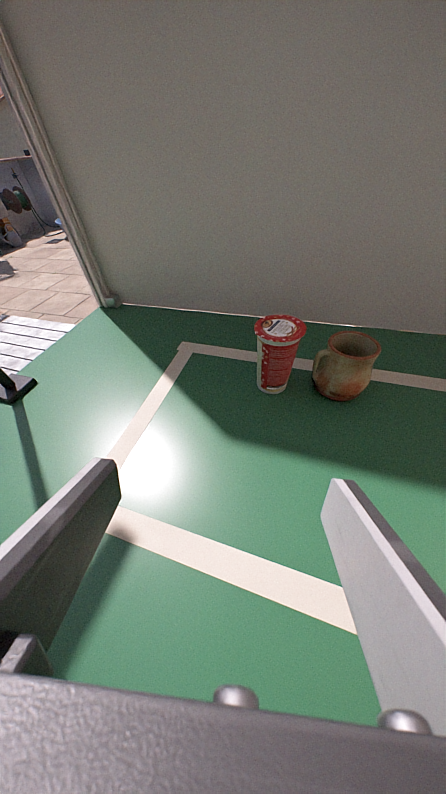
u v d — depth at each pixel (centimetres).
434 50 26.8
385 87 29.5
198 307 60.0
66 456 35.3
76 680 20.4
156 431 37.0
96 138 42.1
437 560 23.9
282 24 28.6
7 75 37.5
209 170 40.4
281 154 36.4
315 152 35.1
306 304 51.2
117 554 26.4
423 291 43.1
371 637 6.0
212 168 40.1
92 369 48.3
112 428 38.0
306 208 40.0
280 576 24.0
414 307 45.3
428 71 27.8
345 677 19.4
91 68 36.2
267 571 24.4
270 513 28.0
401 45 27.2
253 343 49.9
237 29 29.8
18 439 38.0
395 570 5.4
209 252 49.8
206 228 46.8
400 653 5.0
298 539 26.0
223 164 39.3
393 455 31.5
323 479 30.1
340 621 21.6
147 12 31.0
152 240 51.7
